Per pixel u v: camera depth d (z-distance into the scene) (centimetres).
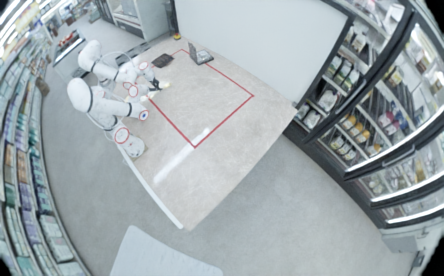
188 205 90.2
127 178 171.4
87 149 185.7
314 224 147.3
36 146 165.6
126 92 130.0
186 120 116.5
